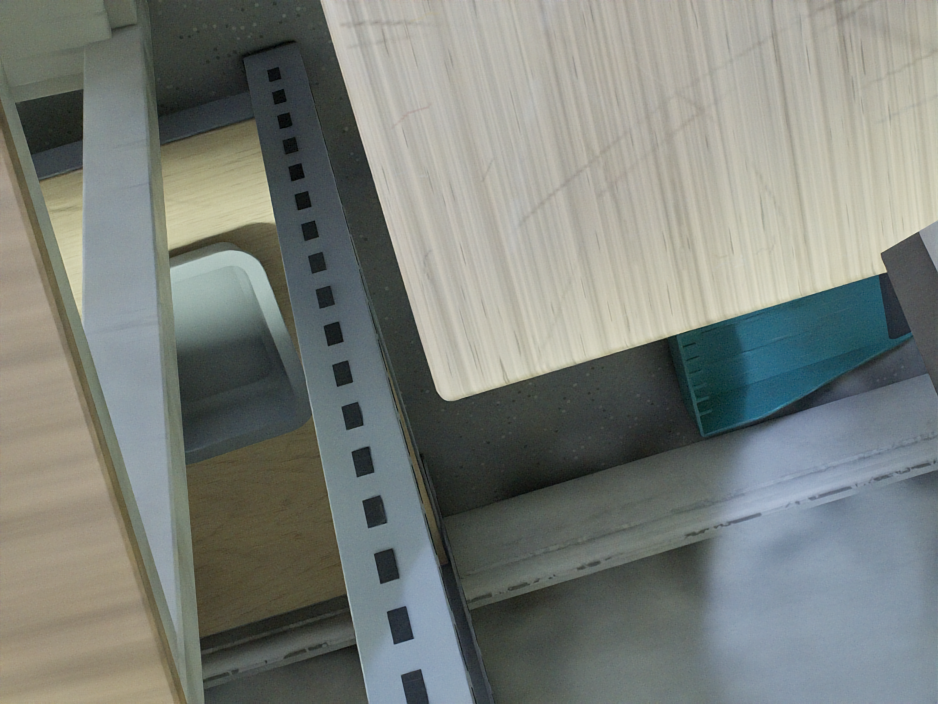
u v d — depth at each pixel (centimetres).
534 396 141.4
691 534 138.2
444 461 143.1
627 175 34.8
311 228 99.7
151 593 53.4
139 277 80.2
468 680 68.2
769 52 34.0
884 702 119.7
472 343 36.2
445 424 141.4
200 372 123.2
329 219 100.2
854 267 36.8
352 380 86.0
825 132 35.1
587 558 138.1
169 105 124.1
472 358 36.4
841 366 142.5
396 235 34.7
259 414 122.5
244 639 139.1
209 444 121.5
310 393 85.9
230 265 114.9
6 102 47.3
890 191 36.0
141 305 78.0
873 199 36.1
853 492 137.9
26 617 51.7
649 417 144.3
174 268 114.3
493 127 33.8
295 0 121.8
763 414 140.2
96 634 52.4
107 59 102.8
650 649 129.0
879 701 119.9
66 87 107.9
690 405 140.2
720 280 36.4
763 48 34.0
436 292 35.5
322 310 92.1
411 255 34.9
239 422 122.4
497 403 141.2
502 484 145.2
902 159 35.7
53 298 46.8
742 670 125.2
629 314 36.5
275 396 123.6
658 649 128.8
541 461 144.7
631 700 125.3
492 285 35.6
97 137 93.8
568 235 35.3
